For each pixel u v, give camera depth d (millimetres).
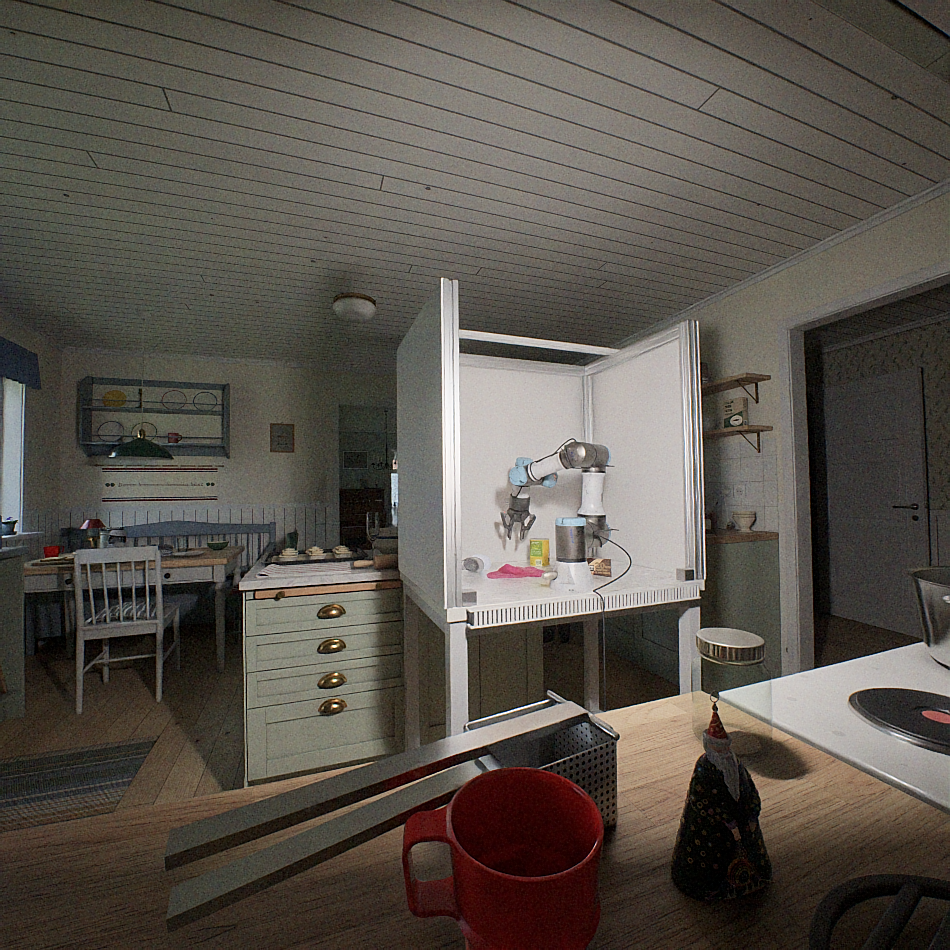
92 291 2694
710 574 2326
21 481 3151
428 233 2173
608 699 2413
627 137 1579
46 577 2539
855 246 2128
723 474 2854
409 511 1454
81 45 1194
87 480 3715
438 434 1126
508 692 1868
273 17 1146
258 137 1552
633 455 1685
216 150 1605
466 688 1102
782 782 378
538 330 3524
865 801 350
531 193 1885
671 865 287
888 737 439
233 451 4107
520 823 270
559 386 1910
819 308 2283
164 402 3780
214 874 251
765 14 1146
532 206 1973
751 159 1683
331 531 4382
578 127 1534
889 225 1992
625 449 1728
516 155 1665
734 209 1995
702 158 1681
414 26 1181
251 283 2654
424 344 1261
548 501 1873
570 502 1911
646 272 2589
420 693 1732
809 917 254
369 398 4549
